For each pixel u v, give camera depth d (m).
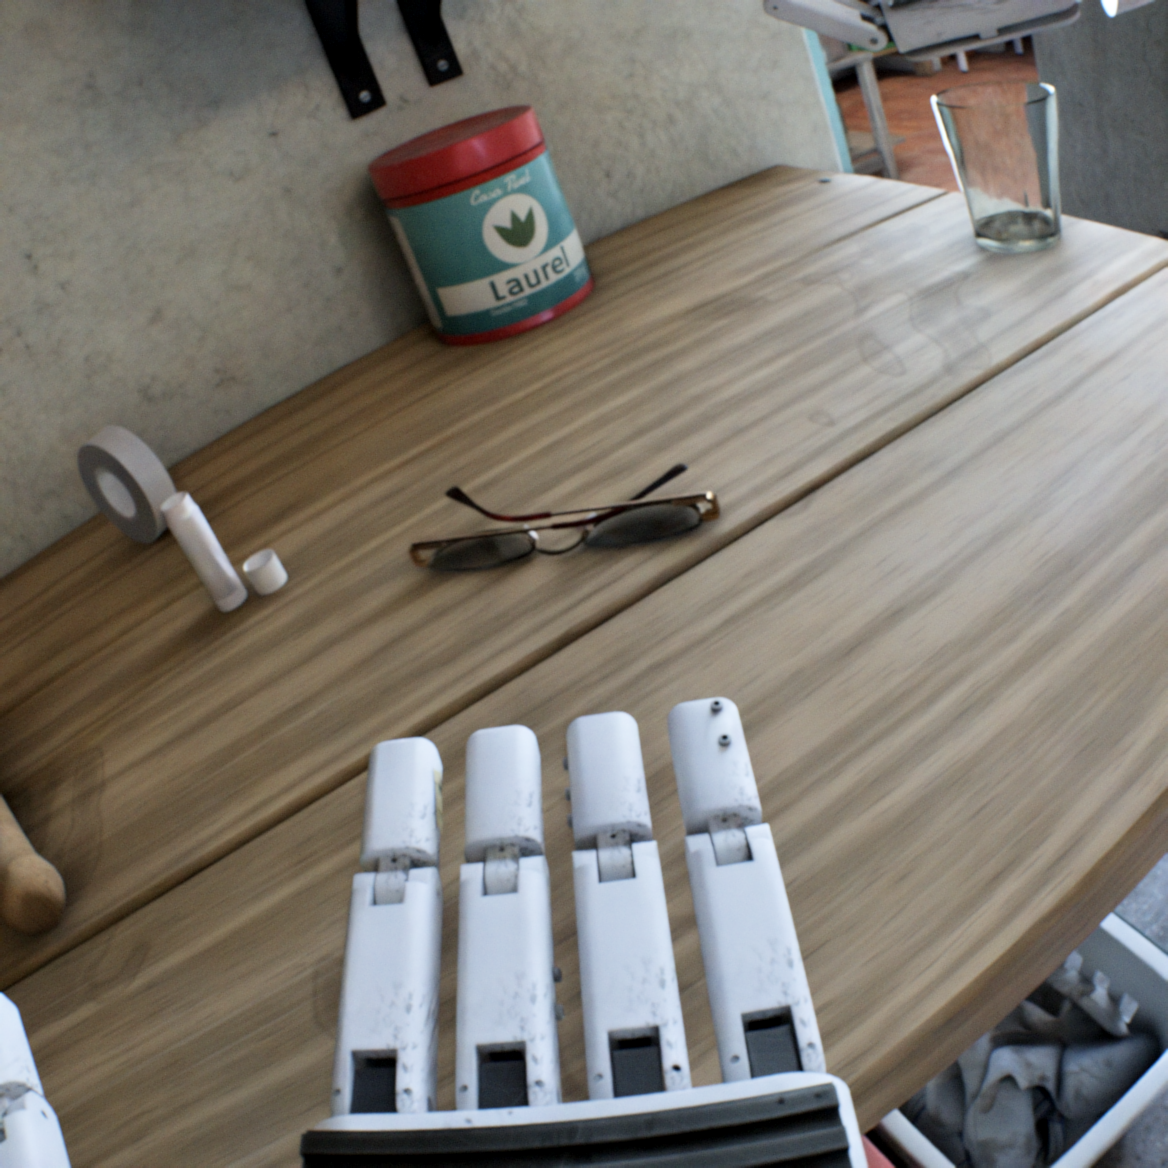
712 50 0.702
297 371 0.667
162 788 0.362
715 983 0.146
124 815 0.356
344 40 0.568
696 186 0.750
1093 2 1.541
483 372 0.577
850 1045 0.208
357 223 0.640
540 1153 0.114
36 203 0.523
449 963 0.262
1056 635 0.285
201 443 0.653
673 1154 0.112
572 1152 0.114
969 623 0.302
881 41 0.359
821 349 0.475
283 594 0.448
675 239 0.671
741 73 0.723
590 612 0.367
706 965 0.151
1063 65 1.685
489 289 0.590
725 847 0.170
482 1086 0.135
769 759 0.286
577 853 0.173
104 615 0.496
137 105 0.528
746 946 0.150
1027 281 0.476
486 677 0.356
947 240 0.545
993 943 0.216
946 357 0.435
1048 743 0.256
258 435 0.621
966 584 0.316
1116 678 0.264
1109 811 0.231
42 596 0.549
